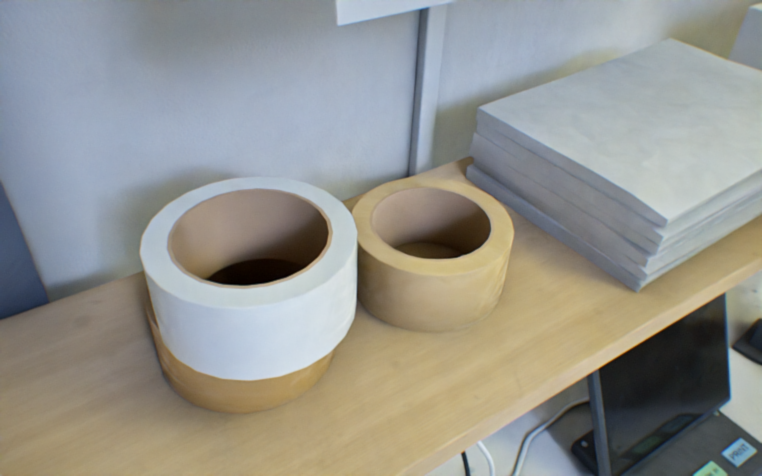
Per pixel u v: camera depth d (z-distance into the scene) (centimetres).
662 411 84.5
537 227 49.0
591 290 43.6
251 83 47.0
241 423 34.5
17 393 35.6
